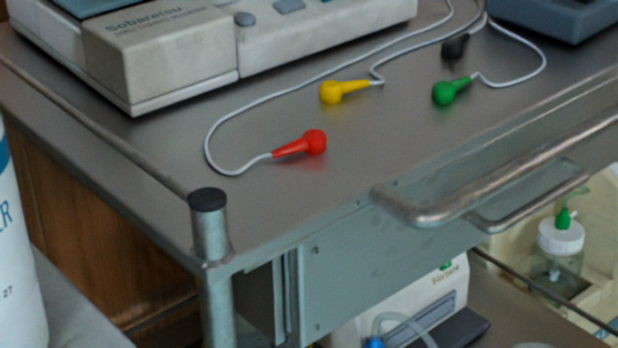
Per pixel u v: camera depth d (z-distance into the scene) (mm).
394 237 682
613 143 849
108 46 700
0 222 463
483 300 1235
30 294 501
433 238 717
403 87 758
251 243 584
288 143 666
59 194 1069
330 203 619
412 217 610
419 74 777
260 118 719
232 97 749
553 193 745
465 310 1195
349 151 675
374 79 771
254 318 682
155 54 701
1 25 880
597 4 811
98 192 653
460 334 1157
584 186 1322
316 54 813
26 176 1031
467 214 723
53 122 719
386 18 840
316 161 664
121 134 702
